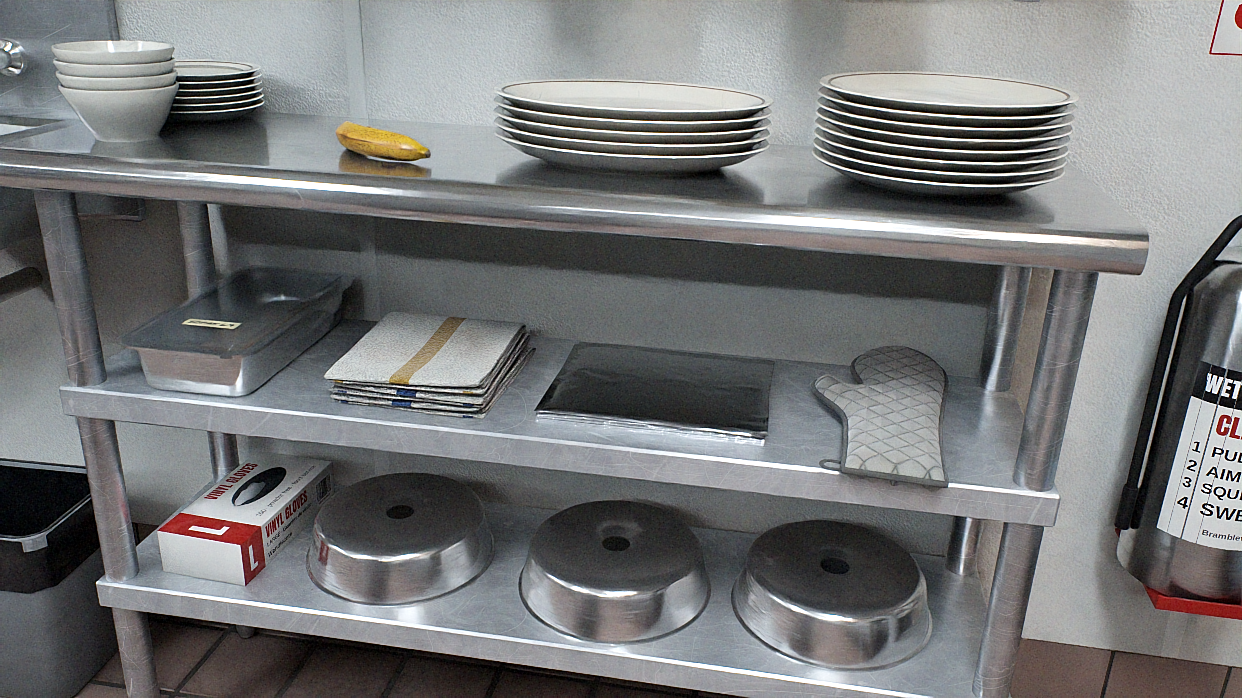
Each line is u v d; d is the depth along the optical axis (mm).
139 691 1433
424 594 1341
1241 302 1159
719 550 1477
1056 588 1510
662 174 1113
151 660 1433
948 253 984
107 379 1282
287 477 1506
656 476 1157
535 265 1468
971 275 1364
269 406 1224
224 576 1365
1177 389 1242
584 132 1069
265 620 1337
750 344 1455
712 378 1307
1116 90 1252
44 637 1518
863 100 1033
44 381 1695
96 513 1328
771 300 1425
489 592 1366
